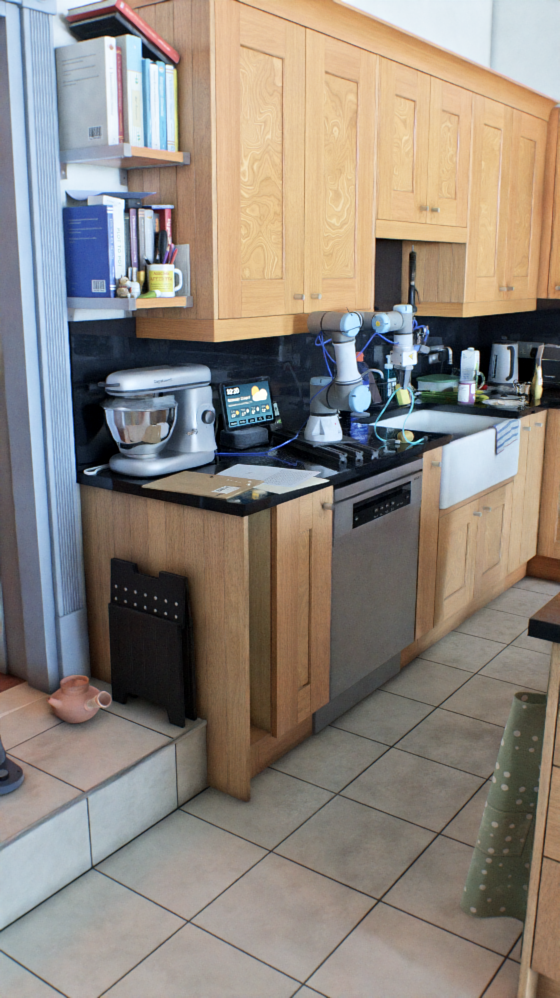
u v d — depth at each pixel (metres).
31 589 2.688
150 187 2.641
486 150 3.951
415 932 2.061
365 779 2.695
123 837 2.372
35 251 2.437
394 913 2.124
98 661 2.843
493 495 3.787
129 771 2.348
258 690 2.658
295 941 2.034
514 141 4.170
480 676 3.380
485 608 4.057
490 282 4.177
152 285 2.543
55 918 2.102
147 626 2.548
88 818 2.255
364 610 2.991
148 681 2.595
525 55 4.493
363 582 2.956
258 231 2.718
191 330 2.660
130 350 2.788
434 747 2.877
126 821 2.372
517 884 1.964
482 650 3.611
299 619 2.673
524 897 1.969
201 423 2.756
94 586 2.778
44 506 2.620
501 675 3.387
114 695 2.702
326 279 3.048
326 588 2.761
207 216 2.538
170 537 2.533
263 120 2.656
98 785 2.261
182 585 2.462
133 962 1.967
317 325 2.845
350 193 3.102
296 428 3.419
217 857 2.333
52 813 2.141
